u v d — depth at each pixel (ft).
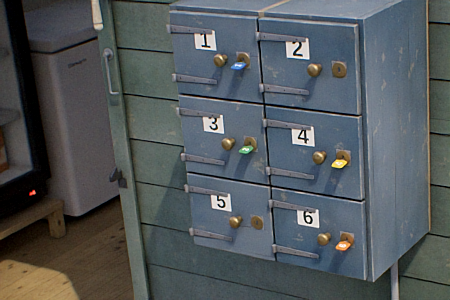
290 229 7.159
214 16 6.805
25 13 16.077
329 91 6.570
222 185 7.323
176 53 7.084
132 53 8.629
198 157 7.329
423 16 7.037
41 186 14.841
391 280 8.002
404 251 7.399
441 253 7.815
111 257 14.430
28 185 14.463
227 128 7.105
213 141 7.212
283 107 6.815
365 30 6.353
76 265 14.264
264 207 7.203
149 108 8.761
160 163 8.932
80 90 15.058
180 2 7.066
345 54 6.408
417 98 7.168
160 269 9.434
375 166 6.776
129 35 8.562
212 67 6.972
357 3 6.706
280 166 6.996
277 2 6.880
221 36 6.837
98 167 15.660
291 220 7.124
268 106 6.862
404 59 6.891
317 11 6.566
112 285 13.645
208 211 7.484
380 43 6.554
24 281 13.910
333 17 6.418
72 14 15.803
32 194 14.708
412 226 7.449
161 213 9.150
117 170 9.069
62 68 14.672
